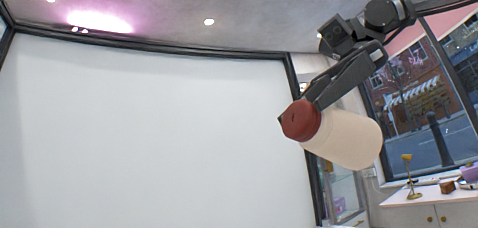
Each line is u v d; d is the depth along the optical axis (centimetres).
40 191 40.7
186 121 66.0
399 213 82.5
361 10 191.0
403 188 105.3
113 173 50.3
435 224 58.3
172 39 210.5
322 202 51.1
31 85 59.0
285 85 83.4
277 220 48.4
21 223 33.0
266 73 85.2
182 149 59.8
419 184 96.4
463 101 96.9
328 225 43.5
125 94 66.8
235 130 67.3
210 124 67.1
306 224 47.7
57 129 53.5
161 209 46.6
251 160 61.3
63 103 59.0
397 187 117.5
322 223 45.7
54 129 53.2
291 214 50.0
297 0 173.7
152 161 55.4
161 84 72.3
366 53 22.6
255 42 223.0
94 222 39.8
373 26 31.4
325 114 16.6
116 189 47.6
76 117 57.6
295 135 15.9
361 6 185.7
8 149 44.6
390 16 29.5
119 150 55.1
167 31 199.6
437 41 132.3
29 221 34.2
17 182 39.8
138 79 71.4
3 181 38.4
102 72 69.4
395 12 29.7
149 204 46.9
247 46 228.5
